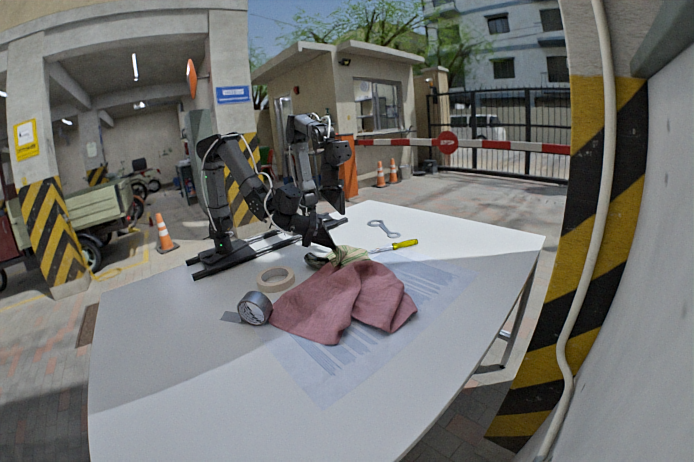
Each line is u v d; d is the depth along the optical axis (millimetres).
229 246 879
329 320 531
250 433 299
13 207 1411
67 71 2102
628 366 141
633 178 264
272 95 5763
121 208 2298
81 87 2851
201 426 298
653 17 149
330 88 4181
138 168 5455
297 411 344
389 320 515
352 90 4342
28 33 927
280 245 965
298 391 384
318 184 4273
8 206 1309
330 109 4325
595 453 101
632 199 271
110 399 299
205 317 584
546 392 433
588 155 320
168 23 1963
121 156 6730
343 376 412
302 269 803
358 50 4016
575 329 377
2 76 897
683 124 106
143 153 7226
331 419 328
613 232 306
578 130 323
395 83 5154
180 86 4797
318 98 4493
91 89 3197
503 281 615
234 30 2429
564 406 288
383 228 1054
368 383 393
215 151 732
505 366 987
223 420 316
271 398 368
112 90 3750
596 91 279
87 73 2516
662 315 110
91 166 3818
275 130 6043
